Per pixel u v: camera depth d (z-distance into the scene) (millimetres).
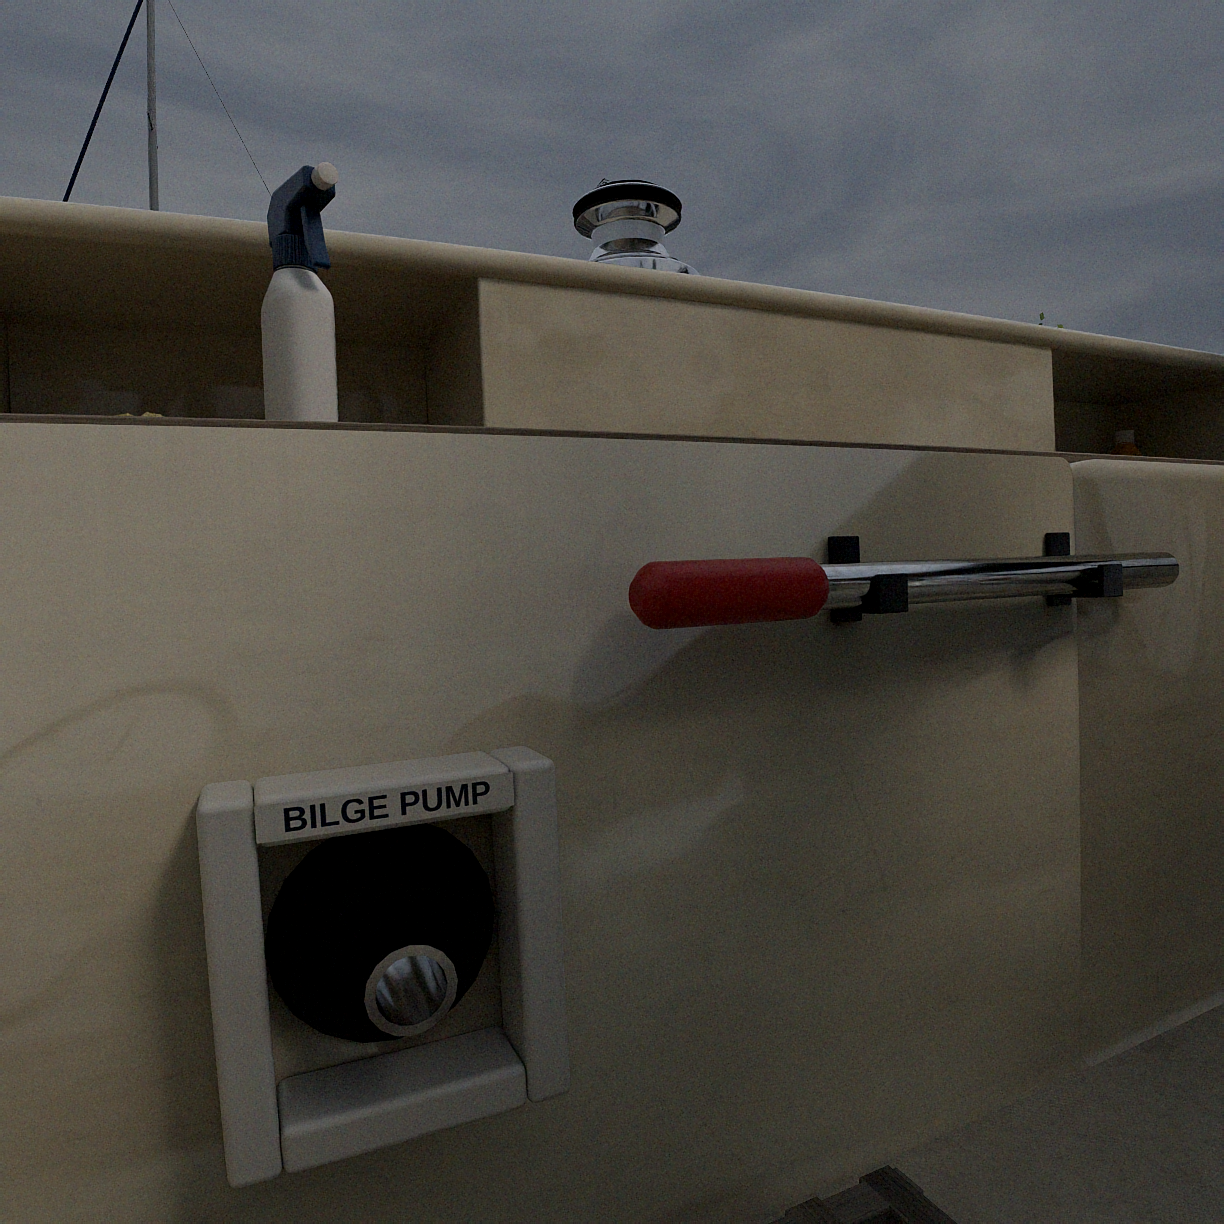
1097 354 1304
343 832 312
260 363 1050
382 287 897
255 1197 336
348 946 338
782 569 398
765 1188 442
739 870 433
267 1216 337
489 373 888
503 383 894
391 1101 322
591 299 936
